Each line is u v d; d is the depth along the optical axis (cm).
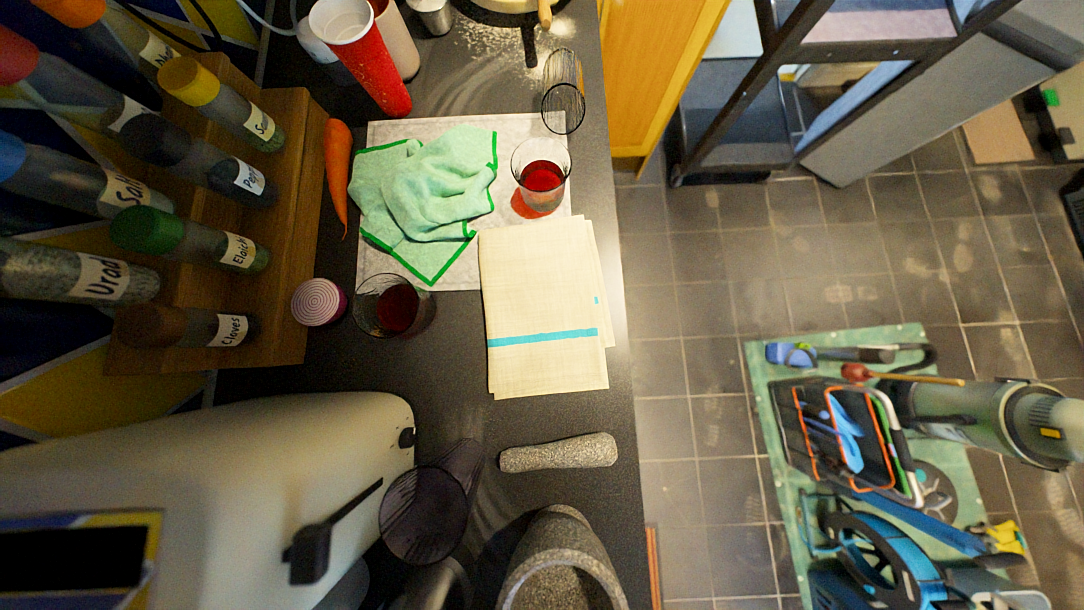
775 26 69.9
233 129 28.8
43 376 22.2
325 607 24.1
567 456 28.2
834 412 102.8
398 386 32.8
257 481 15.3
